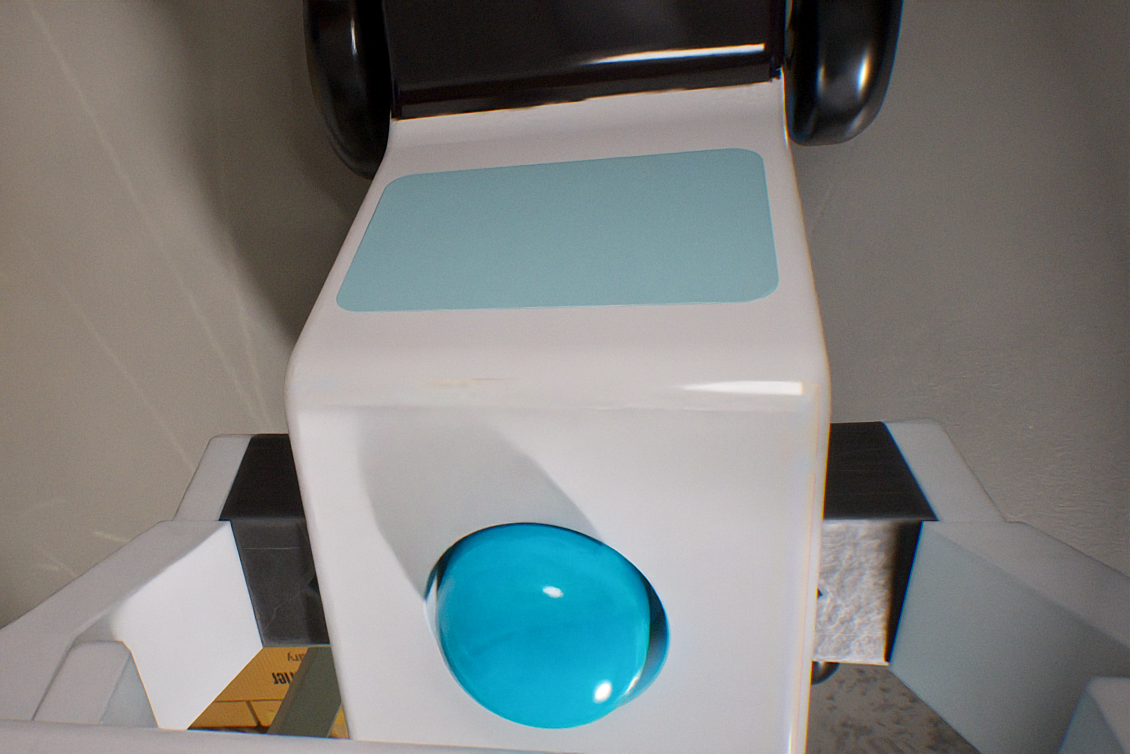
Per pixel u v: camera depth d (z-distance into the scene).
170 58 0.164
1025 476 0.147
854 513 0.080
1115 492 0.143
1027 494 0.148
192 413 0.198
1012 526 0.076
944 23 0.125
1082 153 0.126
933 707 0.083
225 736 0.061
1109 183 0.127
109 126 0.174
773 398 0.068
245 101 0.163
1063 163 0.127
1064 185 0.128
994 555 0.073
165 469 0.207
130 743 0.061
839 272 0.143
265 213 0.171
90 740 0.062
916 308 0.141
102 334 0.196
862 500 0.081
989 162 0.130
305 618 0.098
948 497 0.080
